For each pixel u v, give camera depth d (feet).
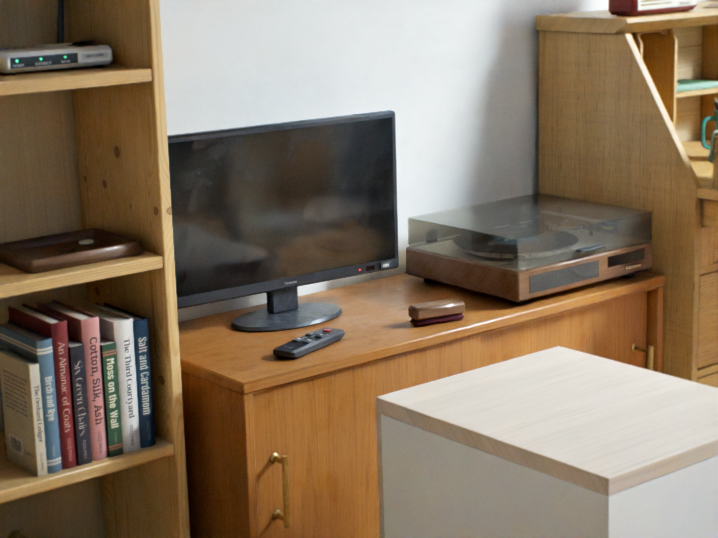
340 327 8.672
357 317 8.885
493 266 9.083
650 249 9.662
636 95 9.832
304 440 8.016
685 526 6.474
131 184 7.824
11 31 7.890
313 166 8.742
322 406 8.059
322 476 8.140
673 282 9.845
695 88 10.874
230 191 8.441
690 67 11.517
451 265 9.373
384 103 9.747
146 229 7.777
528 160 10.696
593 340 9.498
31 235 8.158
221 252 8.476
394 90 9.784
